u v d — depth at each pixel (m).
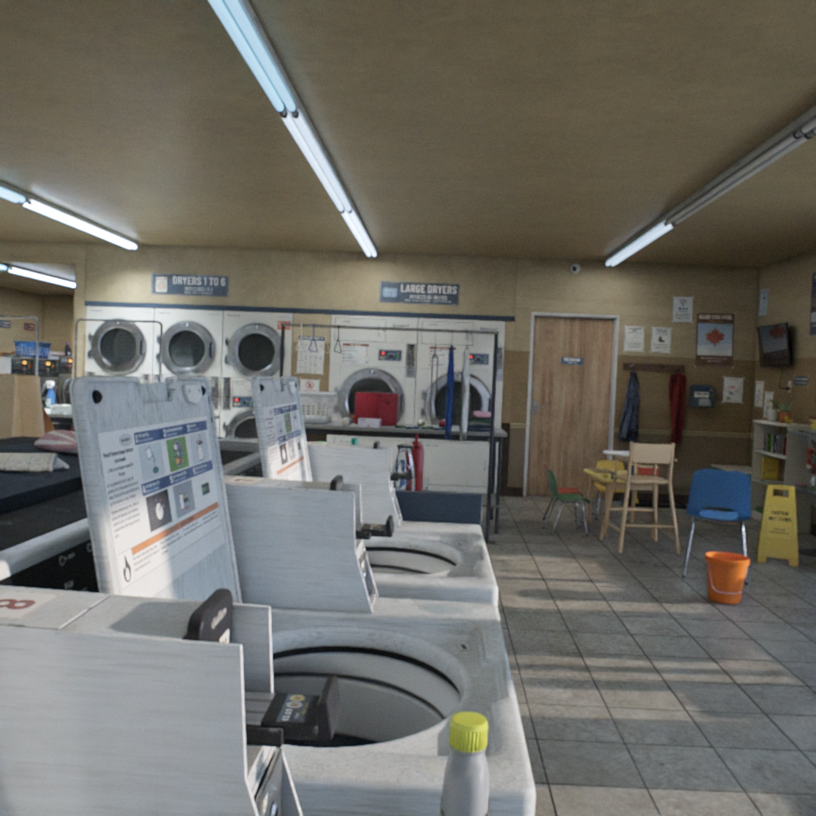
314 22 3.080
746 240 7.238
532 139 4.489
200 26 3.149
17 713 0.568
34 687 0.567
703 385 8.844
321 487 1.339
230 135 4.641
